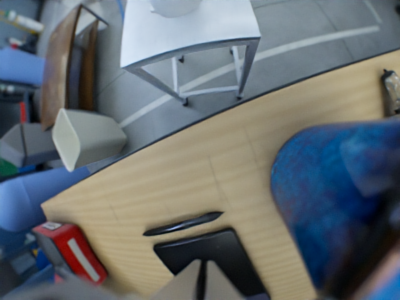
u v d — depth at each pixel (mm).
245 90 891
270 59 818
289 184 70
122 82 1093
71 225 189
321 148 54
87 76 997
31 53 1438
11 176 909
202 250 131
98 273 177
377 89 73
